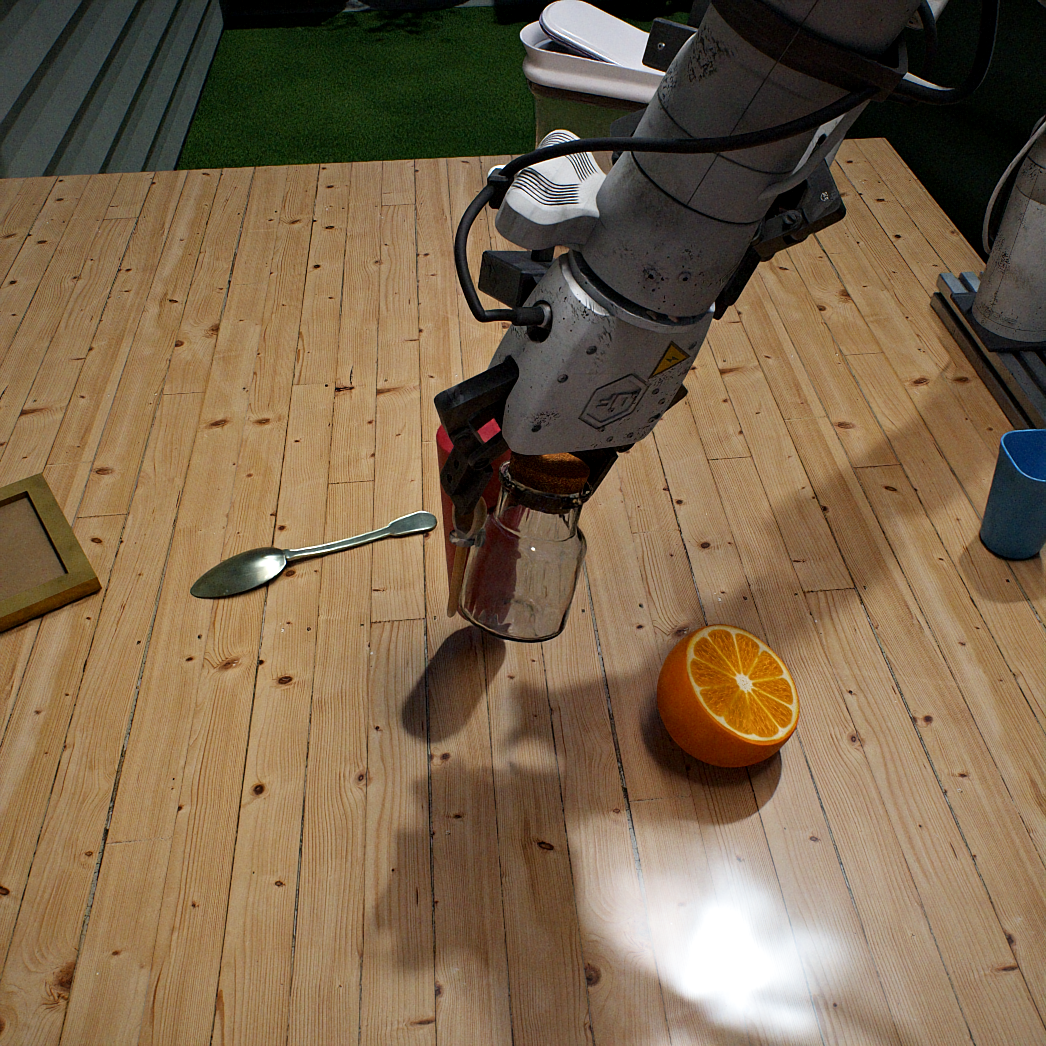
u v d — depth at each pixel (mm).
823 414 1028
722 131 419
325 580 873
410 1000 623
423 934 653
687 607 847
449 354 1109
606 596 857
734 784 728
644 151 434
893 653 811
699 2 523
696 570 877
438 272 1231
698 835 700
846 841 696
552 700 781
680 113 427
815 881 675
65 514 934
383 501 943
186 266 1247
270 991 628
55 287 1215
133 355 1113
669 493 947
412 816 712
